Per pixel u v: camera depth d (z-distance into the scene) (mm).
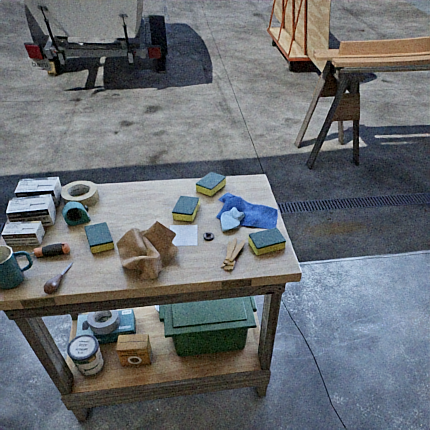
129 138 3455
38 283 1098
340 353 2012
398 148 3489
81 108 3847
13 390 1817
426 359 2004
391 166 3273
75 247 1202
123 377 1611
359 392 1868
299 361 1972
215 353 1701
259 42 5430
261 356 1623
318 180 3091
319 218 2765
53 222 1268
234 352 1708
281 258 1198
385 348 2042
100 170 3094
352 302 2248
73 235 1239
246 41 5443
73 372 1620
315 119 3822
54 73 4371
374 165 3273
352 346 2044
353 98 2812
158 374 1625
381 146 3501
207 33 5644
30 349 1970
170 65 4715
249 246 1231
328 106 4041
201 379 1615
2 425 1704
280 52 5166
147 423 1734
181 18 6124
